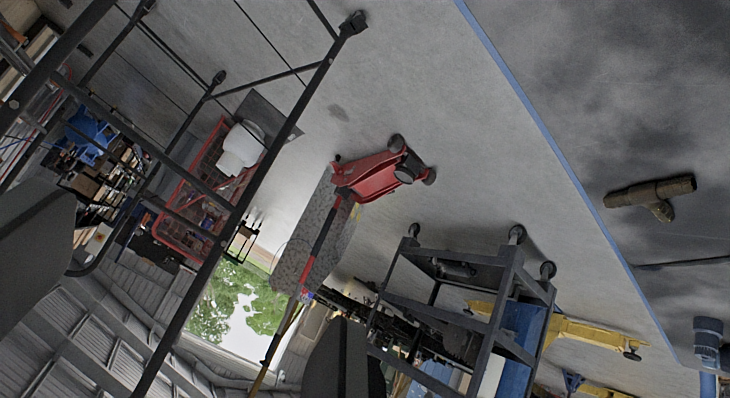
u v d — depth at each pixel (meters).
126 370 6.722
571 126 0.264
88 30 0.578
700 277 0.335
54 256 0.059
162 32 1.833
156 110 3.381
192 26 1.626
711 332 0.382
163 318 10.566
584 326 2.318
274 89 1.786
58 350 4.795
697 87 0.186
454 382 8.530
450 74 1.111
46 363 4.597
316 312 13.736
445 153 1.522
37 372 4.271
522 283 1.827
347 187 2.093
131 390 5.490
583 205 1.333
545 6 0.196
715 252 0.292
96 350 6.266
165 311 10.611
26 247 0.050
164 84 2.572
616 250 0.387
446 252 1.986
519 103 1.067
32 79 0.521
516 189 1.481
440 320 2.134
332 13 1.129
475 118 1.232
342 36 1.038
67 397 4.409
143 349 7.867
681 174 0.243
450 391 1.491
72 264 8.772
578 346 3.152
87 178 5.382
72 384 4.774
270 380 11.993
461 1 0.228
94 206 5.792
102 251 1.528
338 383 0.059
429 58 1.097
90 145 4.199
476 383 1.416
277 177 3.242
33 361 4.376
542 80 0.242
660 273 0.368
